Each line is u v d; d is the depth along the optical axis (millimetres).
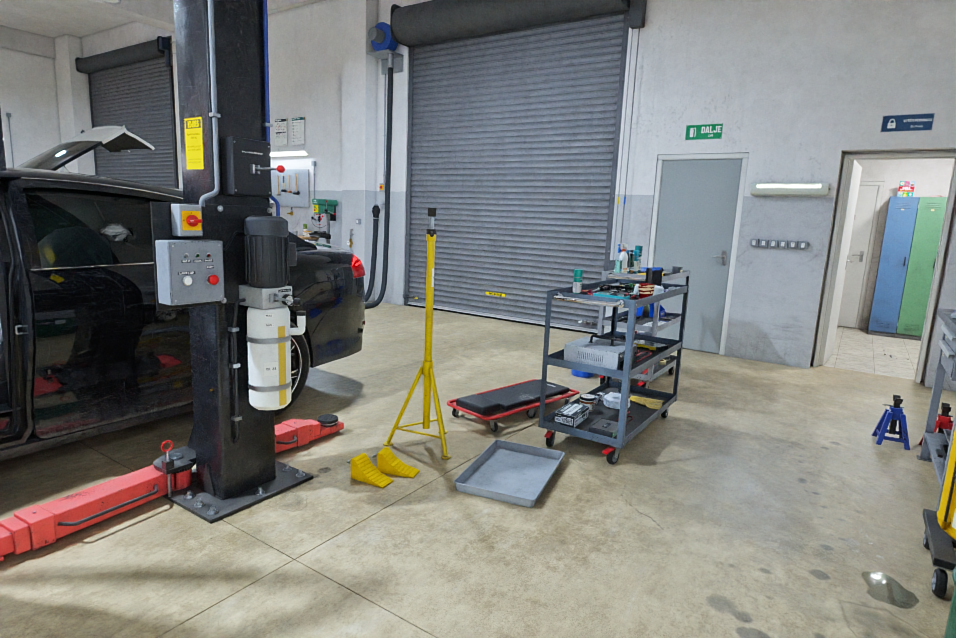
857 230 7884
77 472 2782
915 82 4832
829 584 2150
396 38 7521
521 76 6904
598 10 6131
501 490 2775
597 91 6407
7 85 12040
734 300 5837
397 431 3485
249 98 2386
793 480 3036
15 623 1776
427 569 2136
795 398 4533
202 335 2471
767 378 5111
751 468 3166
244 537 2293
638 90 6109
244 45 2337
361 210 8254
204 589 1971
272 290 2400
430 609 1919
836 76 5131
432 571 2125
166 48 10575
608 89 6331
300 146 9152
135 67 11528
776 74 5386
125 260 3987
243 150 2313
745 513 2661
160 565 2092
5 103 12052
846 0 5023
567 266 6883
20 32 12031
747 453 3376
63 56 12388
